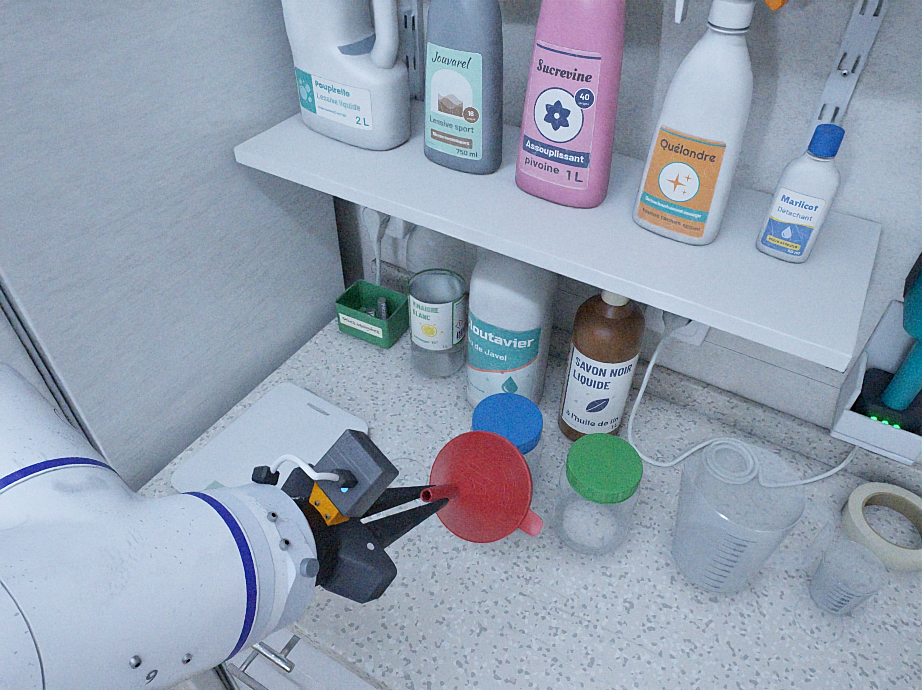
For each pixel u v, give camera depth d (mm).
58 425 394
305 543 402
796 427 905
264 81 836
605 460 757
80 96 642
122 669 302
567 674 706
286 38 842
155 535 337
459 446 687
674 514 853
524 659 717
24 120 605
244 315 961
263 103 847
